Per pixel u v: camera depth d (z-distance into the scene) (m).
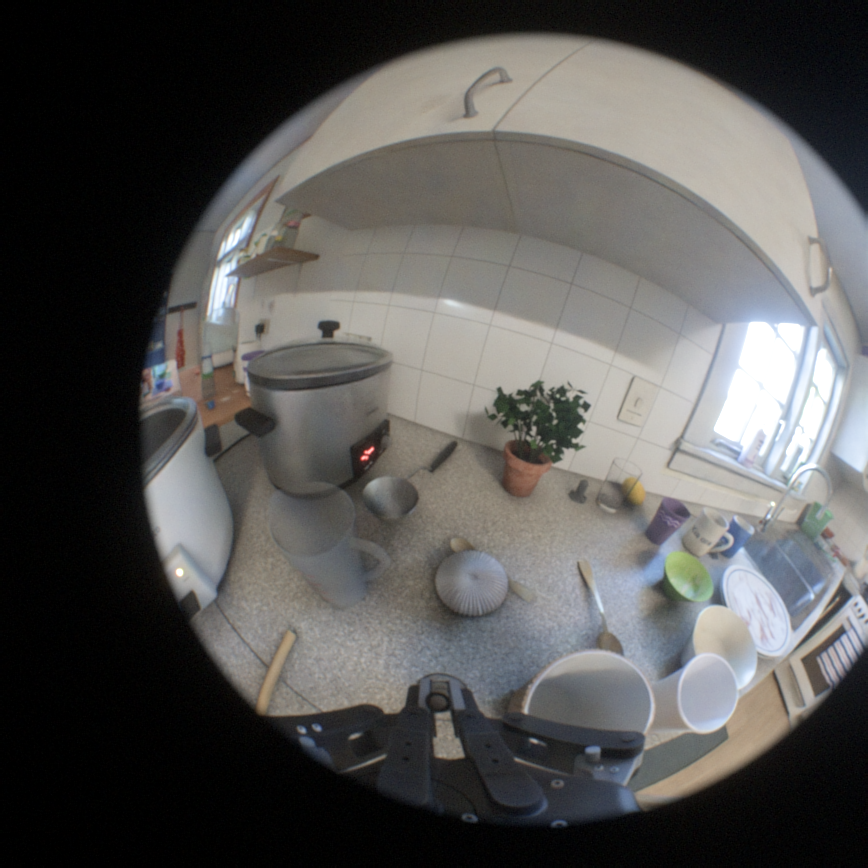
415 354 0.507
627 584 0.295
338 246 0.374
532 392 0.424
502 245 0.408
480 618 0.198
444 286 0.445
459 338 0.492
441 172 0.174
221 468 0.119
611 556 0.351
